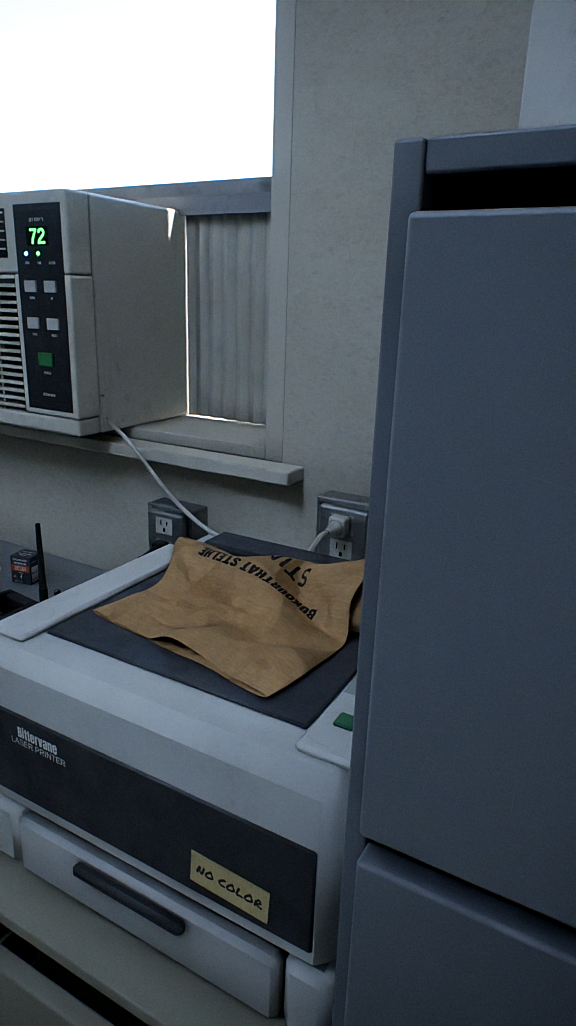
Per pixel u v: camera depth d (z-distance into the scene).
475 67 0.814
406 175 0.272
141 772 0.520
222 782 0.478
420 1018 0.353
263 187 1.150
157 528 1.182
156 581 0.722
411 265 0.258
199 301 1.291
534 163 0.248
